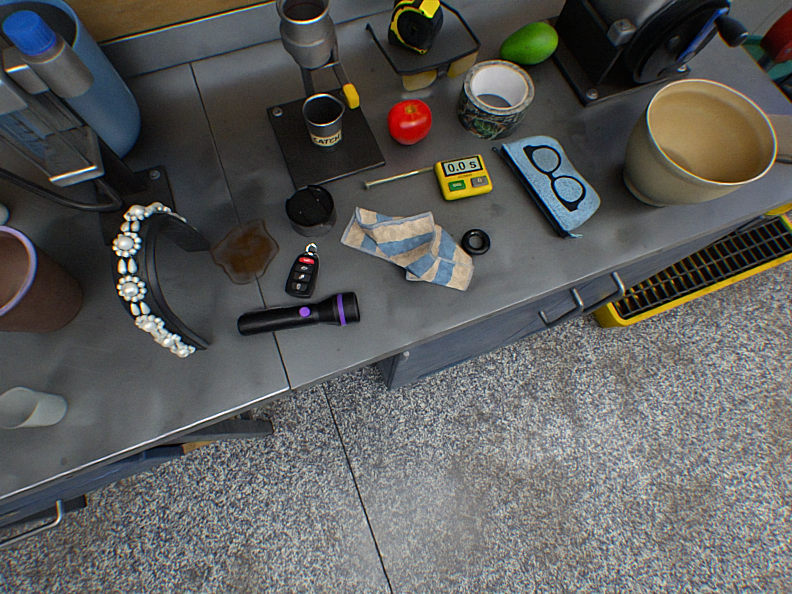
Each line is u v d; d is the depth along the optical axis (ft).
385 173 1.933
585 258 1.811
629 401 4.511
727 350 4.721
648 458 4.323
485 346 3.593
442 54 2.183
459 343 2.642
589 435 4.387
